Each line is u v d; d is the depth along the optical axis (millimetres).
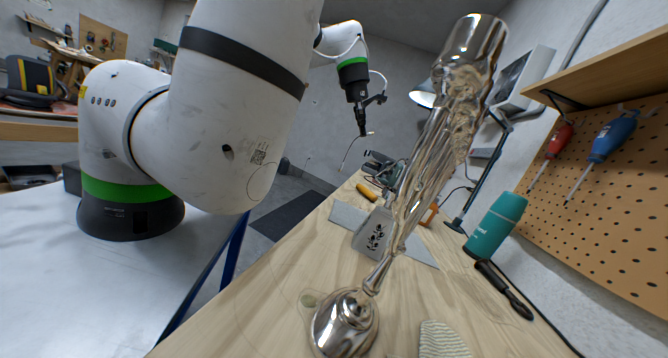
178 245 266
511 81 695
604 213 272
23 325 120
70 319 133
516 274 416
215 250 288
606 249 249
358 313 151
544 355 201
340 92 2942
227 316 135
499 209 433
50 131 704
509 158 643
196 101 125
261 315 147
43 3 2494
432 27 1961
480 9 1448
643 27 346
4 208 185
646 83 267
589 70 293
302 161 3369
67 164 222
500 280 343
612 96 317
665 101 258
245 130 142
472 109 54
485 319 241
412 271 301
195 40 115
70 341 122
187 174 142
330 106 3034
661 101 261
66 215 216
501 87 768
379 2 1929
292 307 165
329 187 3277
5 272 141
